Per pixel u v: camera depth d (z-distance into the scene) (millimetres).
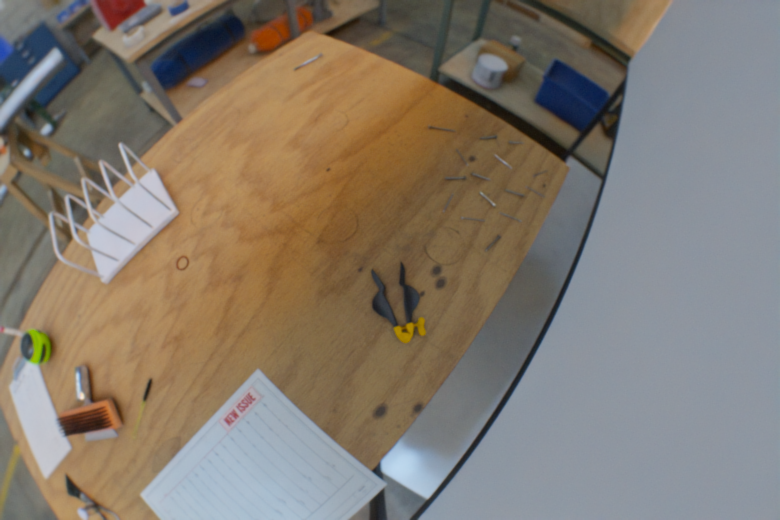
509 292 1106
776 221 96
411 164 610
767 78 102
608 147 1439
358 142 628
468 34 2077
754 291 106
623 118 617
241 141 630
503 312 1080
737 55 156
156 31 881
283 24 1546
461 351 486
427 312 508
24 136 900
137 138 1659
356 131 639
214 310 500
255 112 662
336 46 761
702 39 258
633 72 680
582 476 177
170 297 505
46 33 1372
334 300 513
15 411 367
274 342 485
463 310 510
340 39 1989
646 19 605
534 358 426
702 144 233
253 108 667
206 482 390
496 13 2287
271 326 494
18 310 1195
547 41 2155
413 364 478
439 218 569
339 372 472
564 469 203
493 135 647
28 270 1301
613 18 706
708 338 138
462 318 505
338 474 412
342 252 542
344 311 506
